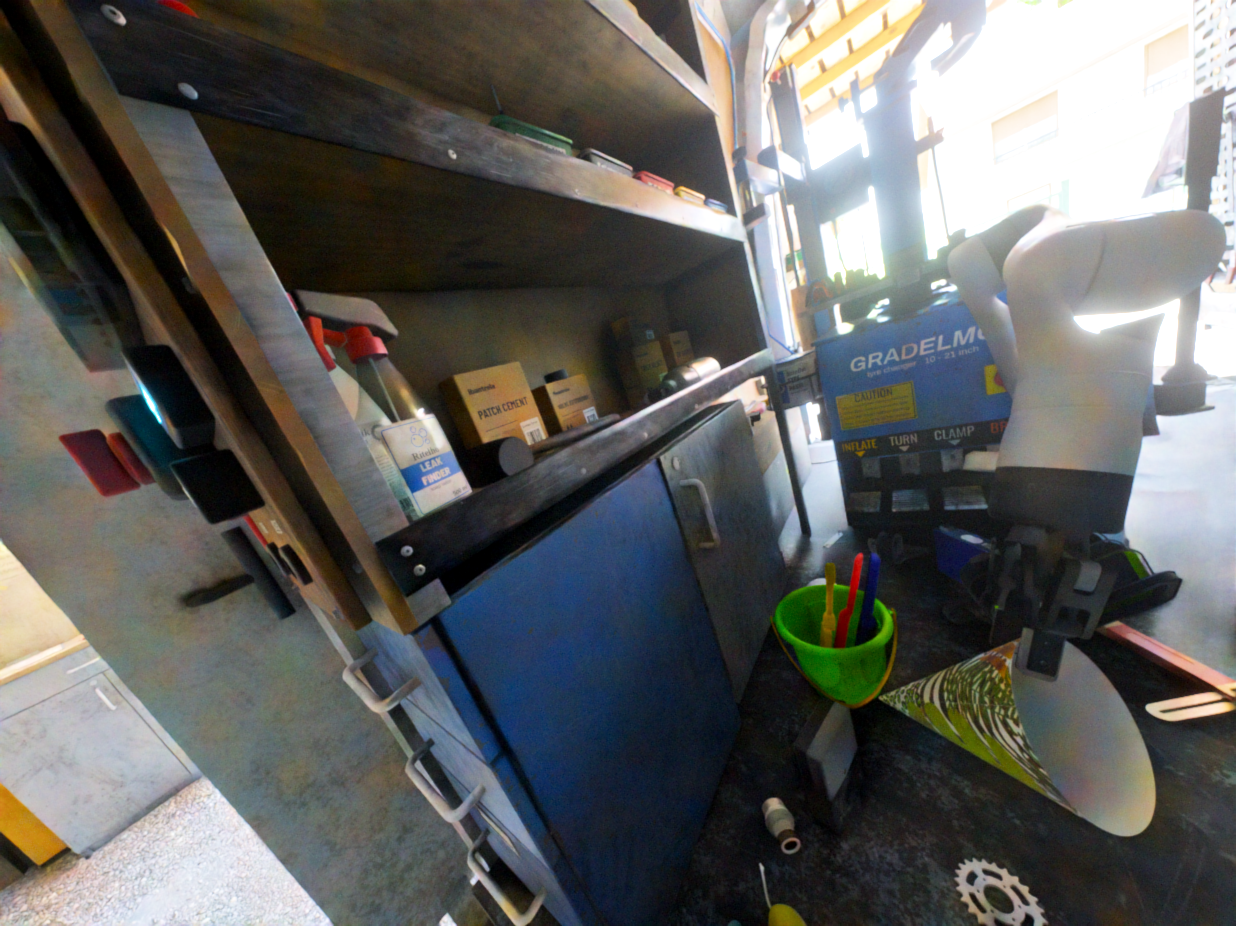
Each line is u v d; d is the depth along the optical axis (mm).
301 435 238
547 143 466
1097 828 425
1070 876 400
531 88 631
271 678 554
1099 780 290
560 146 482
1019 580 302
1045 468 287
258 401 238
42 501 422
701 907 475
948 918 402
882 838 478
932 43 997
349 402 424
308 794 574
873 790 528
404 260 464
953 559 815
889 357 914
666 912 473
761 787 579
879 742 582
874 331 910
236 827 1565
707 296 1076
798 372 1084
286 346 237
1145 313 4006
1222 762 439
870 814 505
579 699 396
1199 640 562
